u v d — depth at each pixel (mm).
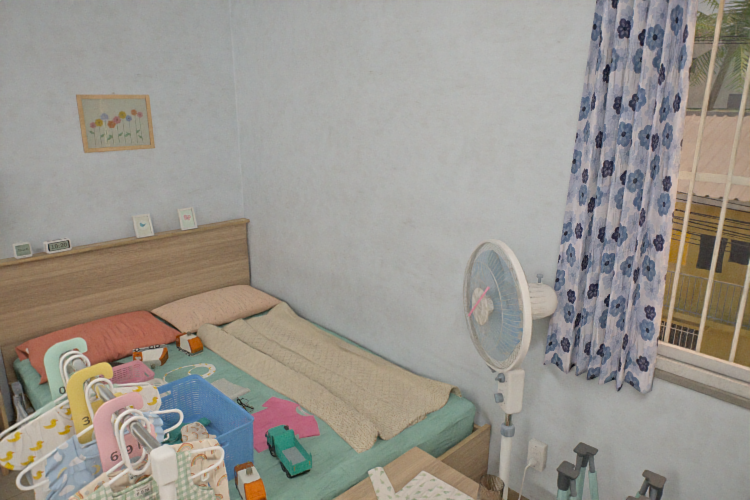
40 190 2798
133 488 840
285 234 3344
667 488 1907
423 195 2466
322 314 3223
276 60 3069
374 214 2727
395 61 2433
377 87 2544
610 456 2042
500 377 1897
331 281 3095
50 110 2757
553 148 1970
